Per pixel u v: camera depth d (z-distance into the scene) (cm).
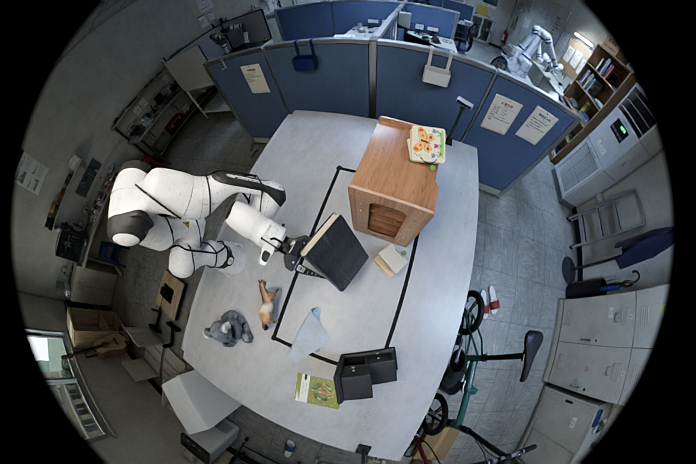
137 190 27.1
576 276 120.8
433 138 50.7
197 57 134.0
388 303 76.6
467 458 80.2
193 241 56.3
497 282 138.2
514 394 97.8
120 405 61.2
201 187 37.2
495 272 141.4
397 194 52.7
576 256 127.7
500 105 82.6
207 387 89.0
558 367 83.1
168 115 236.3
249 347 74.8
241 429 112.3
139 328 135.3
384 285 79.2
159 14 102.2
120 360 112.4
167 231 43.8
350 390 49.0
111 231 21.9
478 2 215.6
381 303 76.9
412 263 80.9
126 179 25.5
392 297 77.2
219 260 71.5
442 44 160.2
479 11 232.7
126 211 24.3
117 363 104.3
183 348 75.7
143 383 111.7
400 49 78.7
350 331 74.3
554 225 144.7
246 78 122.2
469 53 282.7
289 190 99.2
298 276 84.1
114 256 195.2
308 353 72.3
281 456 101.0
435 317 72.2
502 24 237.6
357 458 98.0
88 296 123.1
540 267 134.3
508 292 133.4
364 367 57.7
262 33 197.0
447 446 87.2
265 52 97.0
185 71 154.9
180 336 148.0
